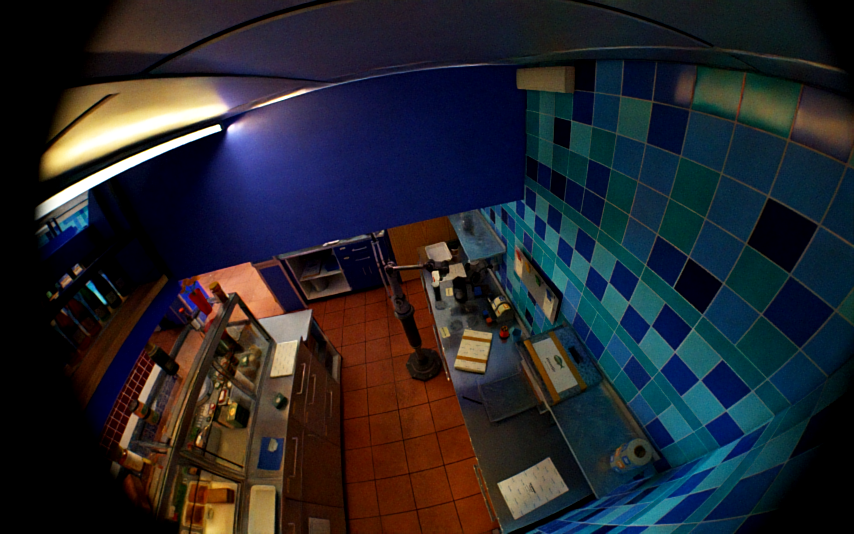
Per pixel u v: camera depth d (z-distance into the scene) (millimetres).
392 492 1440
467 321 1850
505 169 1224
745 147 312
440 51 443
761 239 312
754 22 87
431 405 2097
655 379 627
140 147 337
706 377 446
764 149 276
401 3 142
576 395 871
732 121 323
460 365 1514
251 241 1014
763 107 255
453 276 2268
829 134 158
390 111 943
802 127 199
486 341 1650
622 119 603
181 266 927
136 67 70
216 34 98
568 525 560
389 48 326
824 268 194
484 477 972
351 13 142
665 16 140
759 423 284
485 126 1086
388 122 964
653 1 116
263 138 829
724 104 327
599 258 846
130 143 264
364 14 151
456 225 2120
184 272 947
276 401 1227
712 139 376
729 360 386
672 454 528
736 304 375
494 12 188
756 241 323
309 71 364
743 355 352
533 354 1021
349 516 1244
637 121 557
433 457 1692
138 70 75
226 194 872
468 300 2026
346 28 177
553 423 1168
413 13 171
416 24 210
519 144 1176
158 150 400
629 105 564
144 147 349
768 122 255
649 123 523
